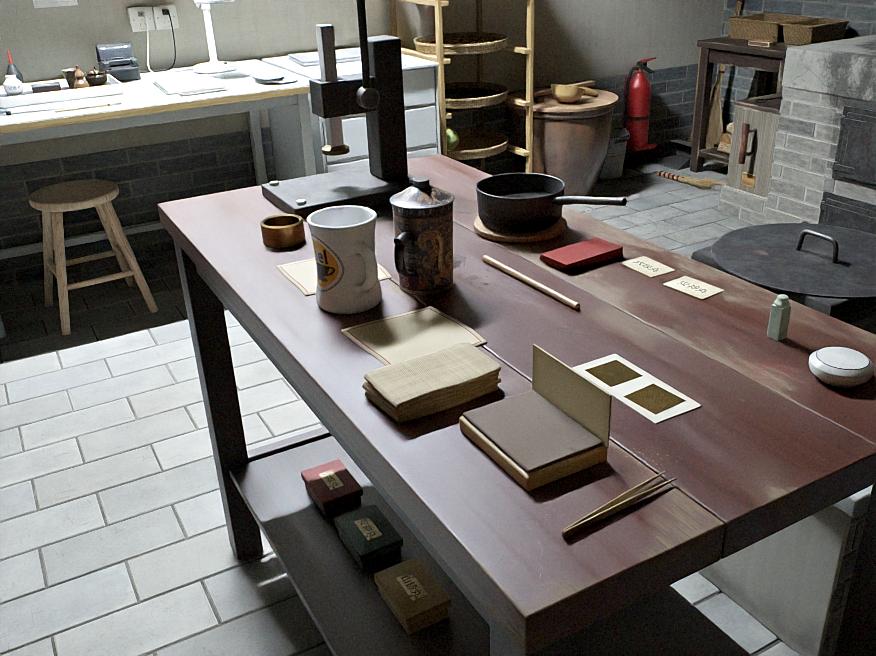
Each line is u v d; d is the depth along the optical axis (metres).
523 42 4.075
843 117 3.072
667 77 4.600
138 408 2.462
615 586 0.650
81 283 2.921
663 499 0.725
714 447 0.792
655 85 4.578
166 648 1.638
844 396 0.865
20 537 1.955
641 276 1.167
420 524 0.754
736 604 1.688
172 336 2.887
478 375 0.876
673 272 1.175
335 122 1.490
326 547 1.525
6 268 3.306
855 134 3.047
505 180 1.394
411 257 1.112
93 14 3.130
